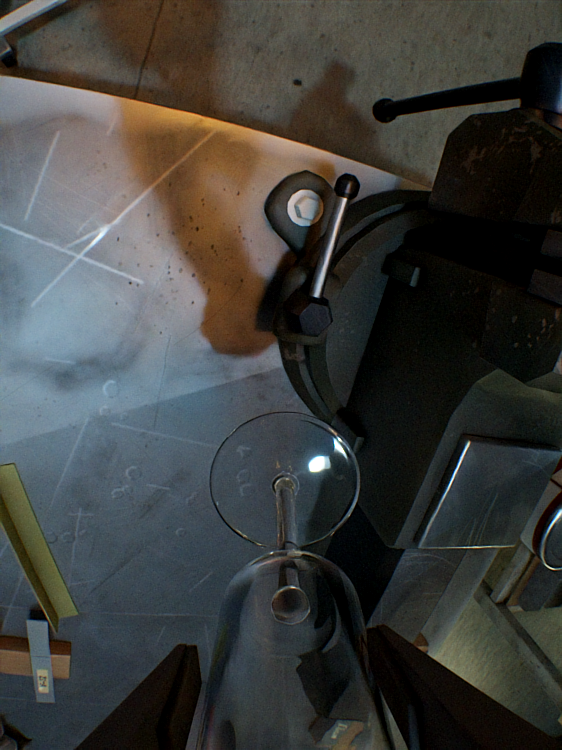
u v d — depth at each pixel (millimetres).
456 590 637
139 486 464
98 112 340
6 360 392
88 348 406
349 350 399
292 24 1067
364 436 380
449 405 293
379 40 1122
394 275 360
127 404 431
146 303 403
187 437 456
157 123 353
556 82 277
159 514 480
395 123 1214
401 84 1177
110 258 383
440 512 307
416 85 1186
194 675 86
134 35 1003
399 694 67
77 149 347
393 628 386
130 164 360
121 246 382
